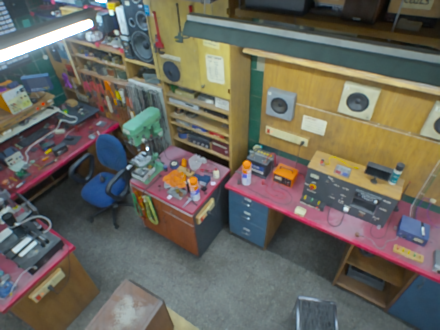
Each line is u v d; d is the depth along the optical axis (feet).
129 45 9.350
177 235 10.183
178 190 9.263
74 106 12.666
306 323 7.360
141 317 3.460
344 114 7.939
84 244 11.056
